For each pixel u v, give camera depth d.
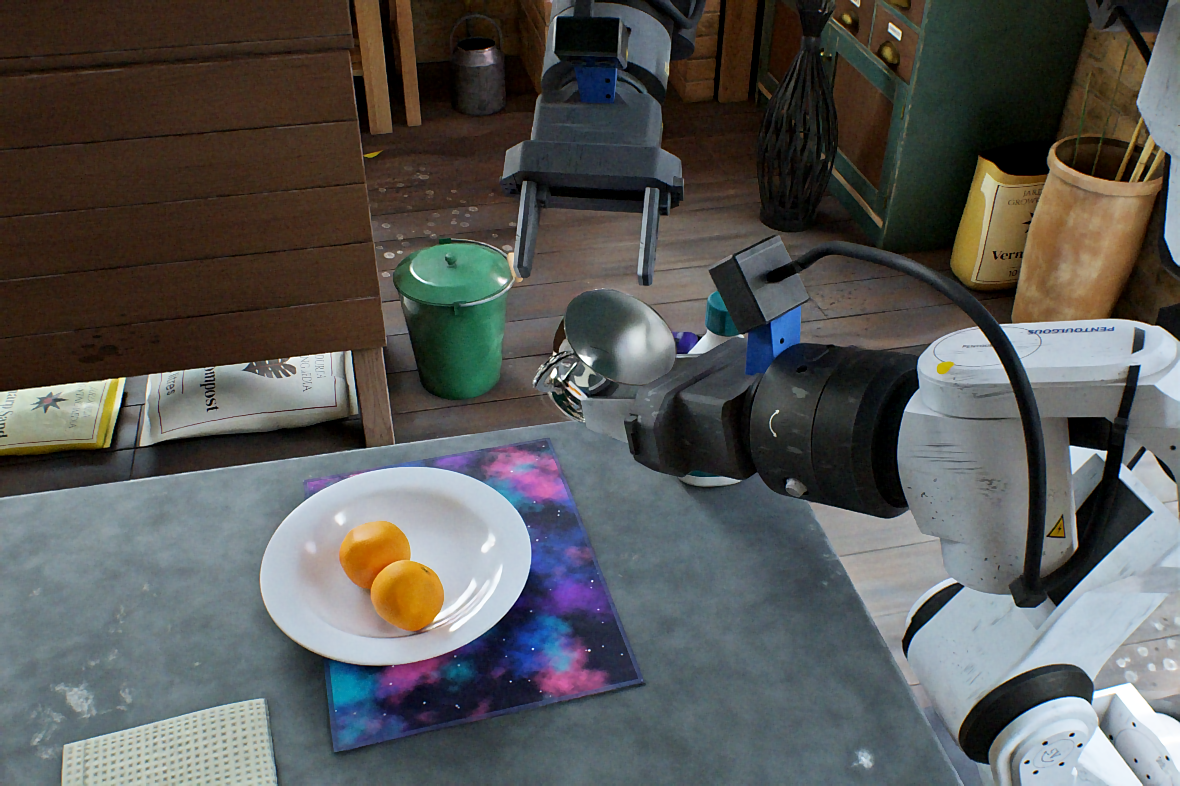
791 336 0.617
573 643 0.912
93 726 0.848
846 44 2.956
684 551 0.998
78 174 1.788
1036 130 2.790
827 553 0.997
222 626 0.926
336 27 1.752
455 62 3.530
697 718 0.857
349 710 0.859
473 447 1.110
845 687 0.881
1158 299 2.524
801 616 0.939
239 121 1.793
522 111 3.645
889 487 0.560
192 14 1.693
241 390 2.303
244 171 1.846
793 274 0.594
